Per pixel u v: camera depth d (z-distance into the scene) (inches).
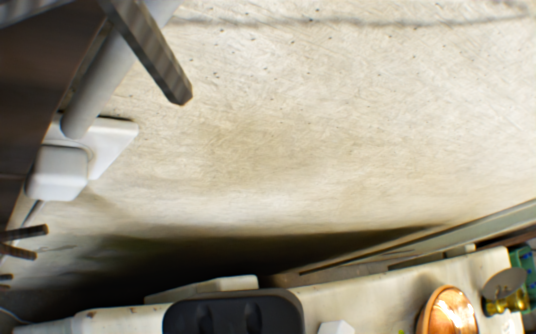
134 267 33.04
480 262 34.97
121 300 47.53
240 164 14.21
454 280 31.00
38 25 3.40
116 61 6.16
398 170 18.42
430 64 9.75
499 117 14.22
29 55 3.75
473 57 9.69
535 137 17.69
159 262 32.36
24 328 28.64
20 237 5.46
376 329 23.55
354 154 15.28
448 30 8.39
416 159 17.32
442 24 8.14
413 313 26.28
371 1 7.17
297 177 16.75
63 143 9.13
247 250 33.34
